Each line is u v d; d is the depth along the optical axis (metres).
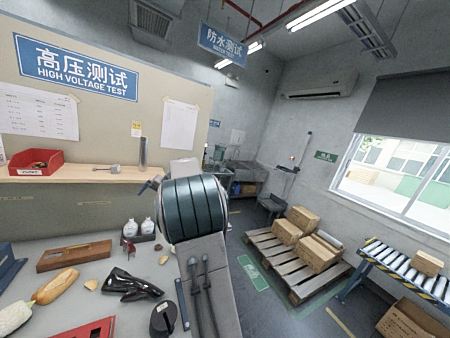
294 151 2.979
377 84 1.961
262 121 3.598
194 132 1.015
